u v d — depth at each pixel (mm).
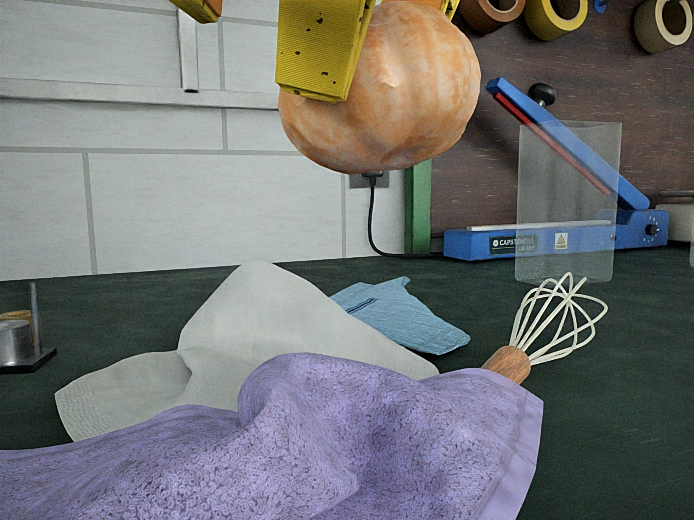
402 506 185
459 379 280
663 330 466
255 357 362
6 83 712
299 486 161
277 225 898
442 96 137
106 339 455
